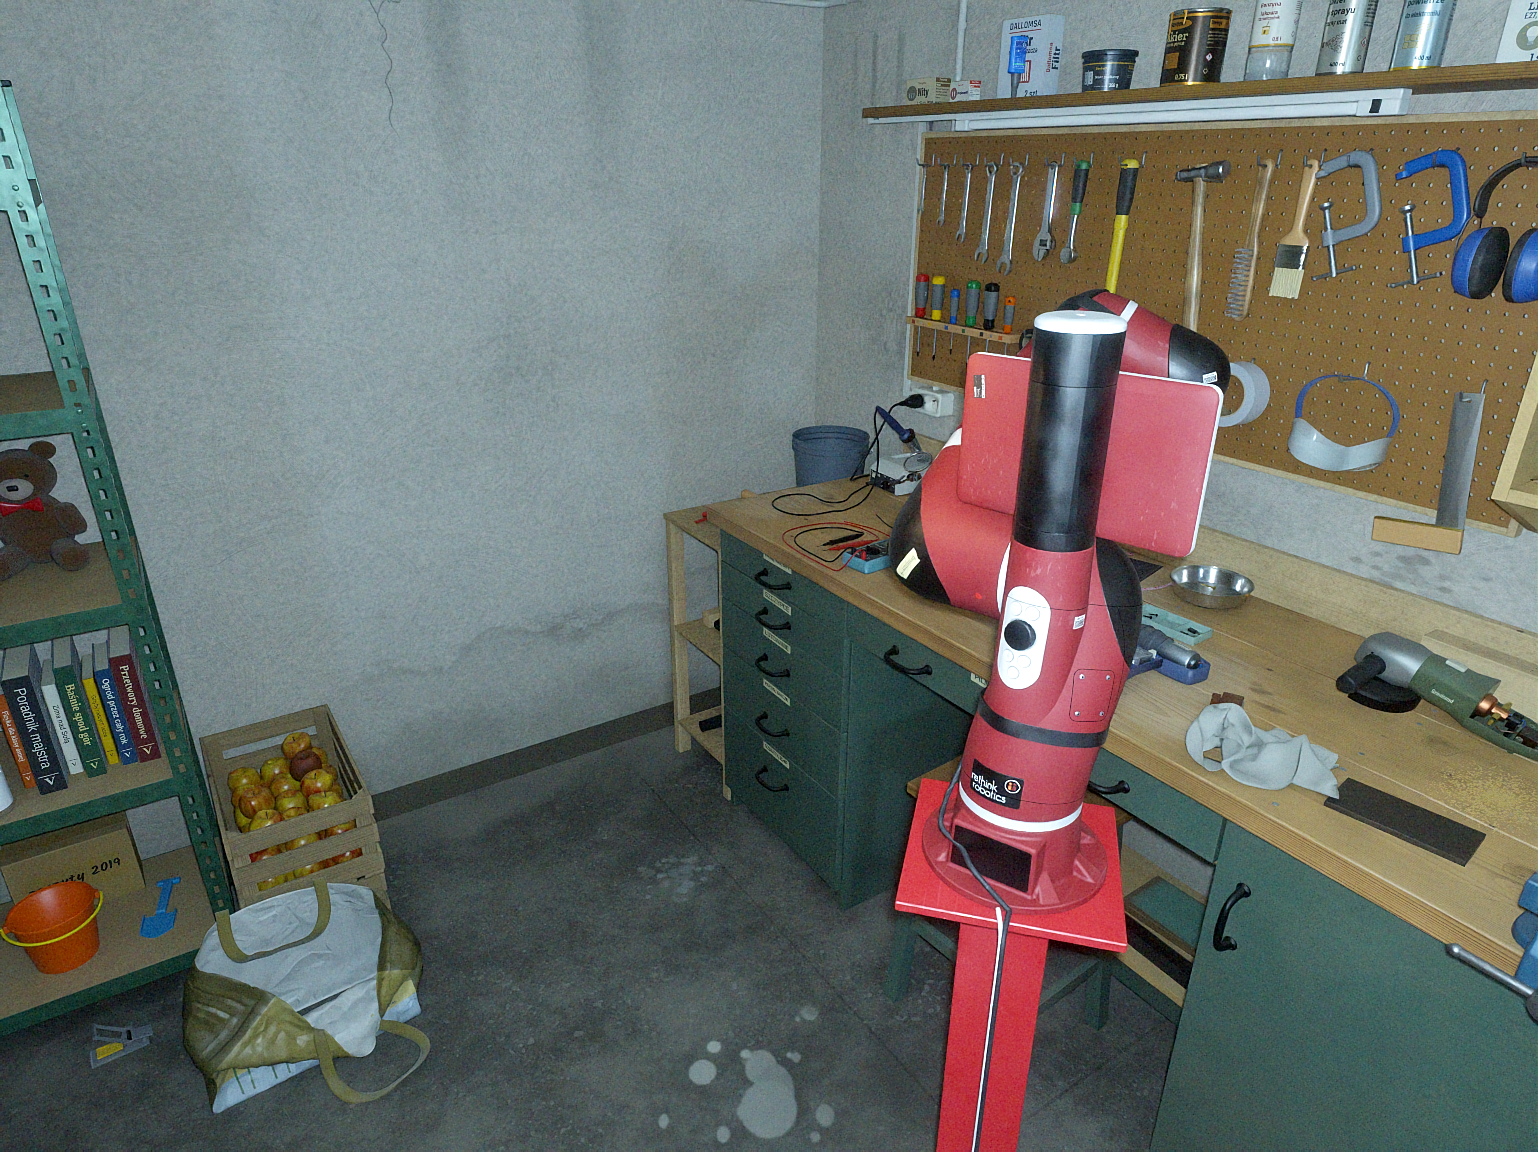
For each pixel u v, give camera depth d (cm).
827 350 288.2
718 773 286.7
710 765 290.5
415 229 220.1
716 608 280.2
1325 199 160.3
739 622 240.7
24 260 151.4
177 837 236.6
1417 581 163.5
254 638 230.8
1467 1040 111.7
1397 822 121.2
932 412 248.9
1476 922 106.3
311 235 209.1
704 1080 190.5
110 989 197.5
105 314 193.9
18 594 178.7
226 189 198.0
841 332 280.6
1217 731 132.1
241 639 229.2
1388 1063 120.6
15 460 181.3
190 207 195.7
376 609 244.8
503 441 248.4
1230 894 135.0
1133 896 210.8
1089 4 191.4
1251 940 133.7
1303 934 126.7
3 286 183.8
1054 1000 187.6
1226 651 165.6
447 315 230.3
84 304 191.5
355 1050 193.7
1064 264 206.9
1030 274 215.1
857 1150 177.1
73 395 160.7
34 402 164.8
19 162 147.2
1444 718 145.6
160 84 186.6
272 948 200.4
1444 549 152.3
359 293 218.2
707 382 275.7
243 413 213.4
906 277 252.6
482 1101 186.1
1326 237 157.0
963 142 223.1
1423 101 147.8
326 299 214.9
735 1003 208.0
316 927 195.8
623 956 220.3
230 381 210.0
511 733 279.0
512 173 227.6
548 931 227.4
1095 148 194.5
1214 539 191.2
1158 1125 156.5
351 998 195.9
